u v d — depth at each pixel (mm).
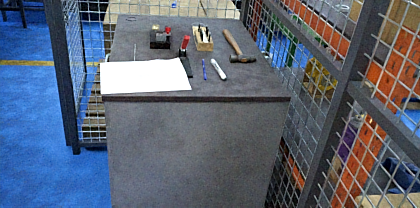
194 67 1271
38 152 2177
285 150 1422
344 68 907
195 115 1143
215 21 1729
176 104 1108
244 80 1225
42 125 2407
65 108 2065
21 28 3780
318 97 1775
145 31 1520
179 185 1299
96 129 2236
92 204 1880
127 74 1171
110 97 1052
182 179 1285
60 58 1845
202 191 1335
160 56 1321
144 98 1073
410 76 797
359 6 1060
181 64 1250
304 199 1133
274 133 1239
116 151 1168
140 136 1152
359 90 853
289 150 1386
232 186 1348
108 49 2122
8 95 2673
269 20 4471
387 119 753
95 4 3995
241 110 1162
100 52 3478
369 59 889
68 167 2095
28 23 3919
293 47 2136
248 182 1350
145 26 1571
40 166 2078
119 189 1261
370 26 820
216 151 1240
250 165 1303
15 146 2202
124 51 1325
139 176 1243
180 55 1323
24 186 1937
